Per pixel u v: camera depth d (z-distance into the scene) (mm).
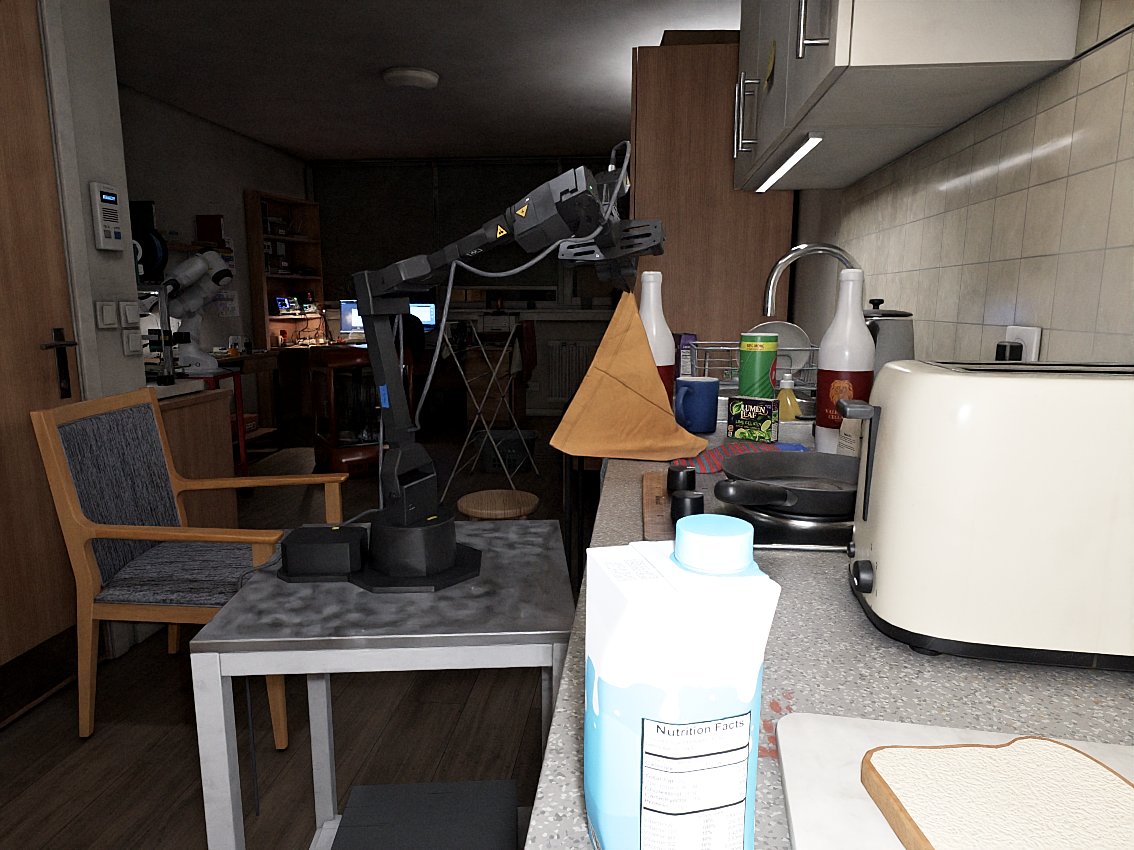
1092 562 455
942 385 471
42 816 1638
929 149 1429
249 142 6155
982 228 1198
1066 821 302
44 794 1711
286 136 6098
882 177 1708
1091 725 413
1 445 1935
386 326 1086
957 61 968
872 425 541
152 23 3614
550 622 933
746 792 274
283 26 3649
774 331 1868
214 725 898
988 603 470
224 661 887
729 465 884
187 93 4837
